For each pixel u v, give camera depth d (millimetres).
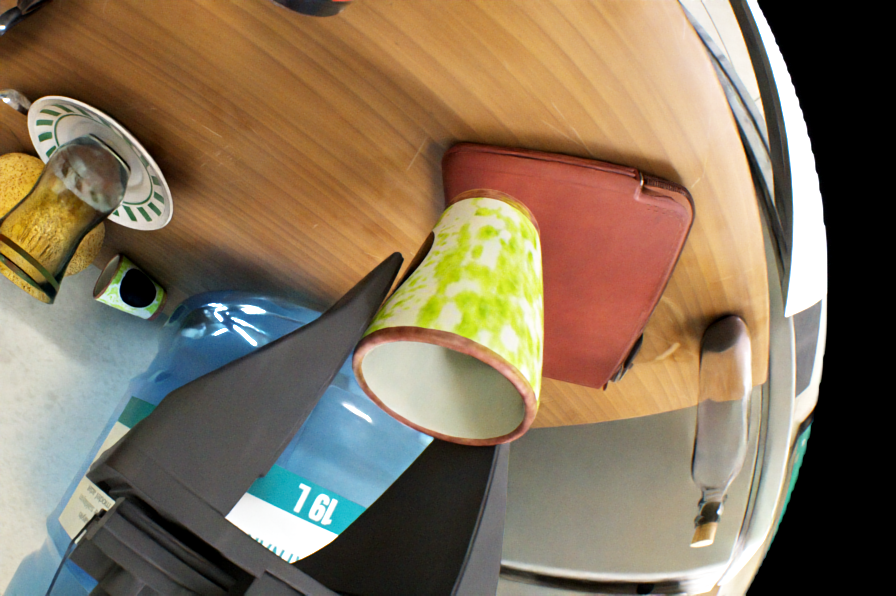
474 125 126
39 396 436
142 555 62
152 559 62
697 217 82
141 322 495
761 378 75
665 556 139
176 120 206
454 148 130
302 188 204
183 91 186
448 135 136
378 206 187
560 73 91
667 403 155
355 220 203
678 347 126
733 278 78
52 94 235
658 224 89
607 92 84
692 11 238
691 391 133
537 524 299
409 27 111
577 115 97
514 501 344
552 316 156
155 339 495
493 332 74
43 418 432
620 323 131
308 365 82
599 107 89
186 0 141
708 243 83
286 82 155
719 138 56
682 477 169
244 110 179
